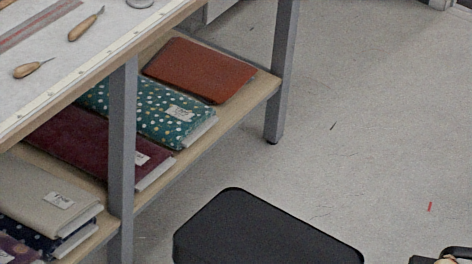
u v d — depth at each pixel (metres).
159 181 3.332
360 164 3.883
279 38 3.664
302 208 3.702
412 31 4.498
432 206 3.751
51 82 2.628
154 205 3.665
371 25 4.510
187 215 3.642
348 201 3.742
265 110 4.066
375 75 4.266
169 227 3.596
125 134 3.022
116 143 3.052
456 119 4.102
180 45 3.790
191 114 3.462
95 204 3.111
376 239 3.619
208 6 4.245
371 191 3.785
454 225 3.691
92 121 3.439
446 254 2.943
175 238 2.692
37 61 2.660
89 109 3.556
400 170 3.874
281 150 3.909
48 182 3.131
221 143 3.915
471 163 3.927
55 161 3.366
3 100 2.568
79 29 2.758
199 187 3.743
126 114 2.985
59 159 3.373
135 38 2.778
